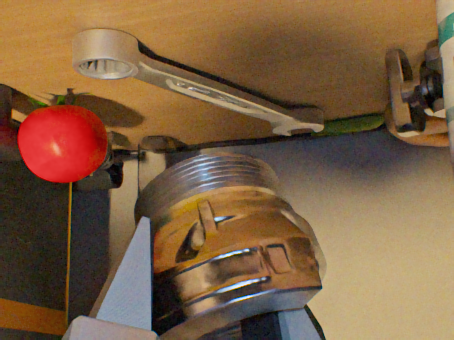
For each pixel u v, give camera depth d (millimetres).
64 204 558
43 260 520
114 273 147
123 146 610
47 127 384
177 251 166
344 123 518
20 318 485
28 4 281
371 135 588
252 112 445
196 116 495
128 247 151
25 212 501
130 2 281
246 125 533
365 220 575
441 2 263
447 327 537
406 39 339
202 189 191
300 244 160
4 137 394
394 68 350
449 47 256
